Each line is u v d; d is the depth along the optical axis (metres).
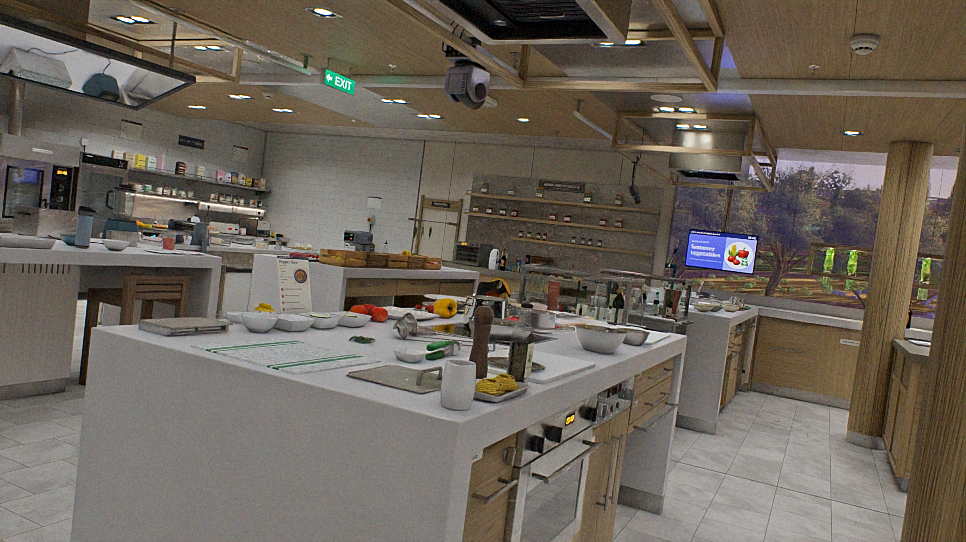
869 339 5.623
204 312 4.960
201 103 8.294
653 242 8.454
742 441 5.297
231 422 1.617
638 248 8.533
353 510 1.462
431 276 6.726
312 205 10.786
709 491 4.015
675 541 3.230
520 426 1.643
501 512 1.688
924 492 2.242
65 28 4.101
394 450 1.419
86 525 1.838
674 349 3.288
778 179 7.832
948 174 7.126
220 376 1.635
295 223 10.929
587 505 2.381
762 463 4.751
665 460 3.525
